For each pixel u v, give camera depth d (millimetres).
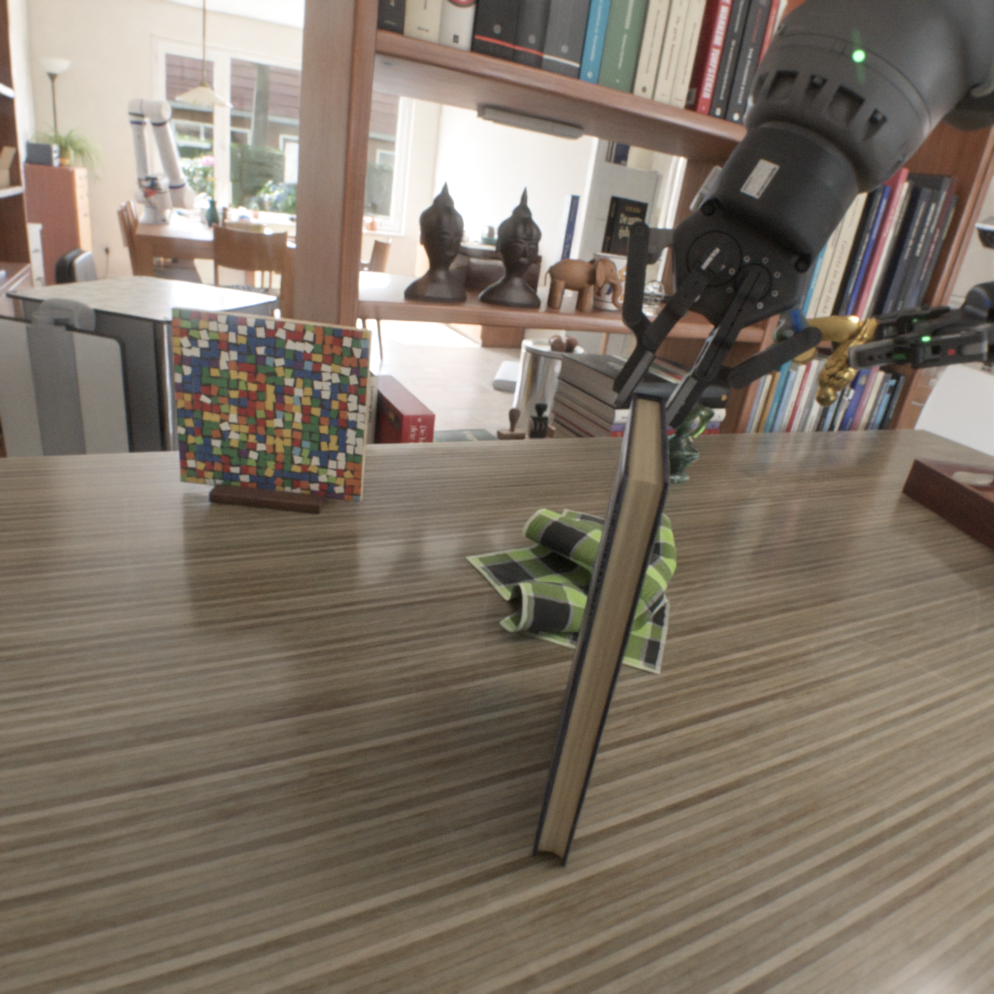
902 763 468
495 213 6316
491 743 438
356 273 863
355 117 782
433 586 606
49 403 1328
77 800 351
